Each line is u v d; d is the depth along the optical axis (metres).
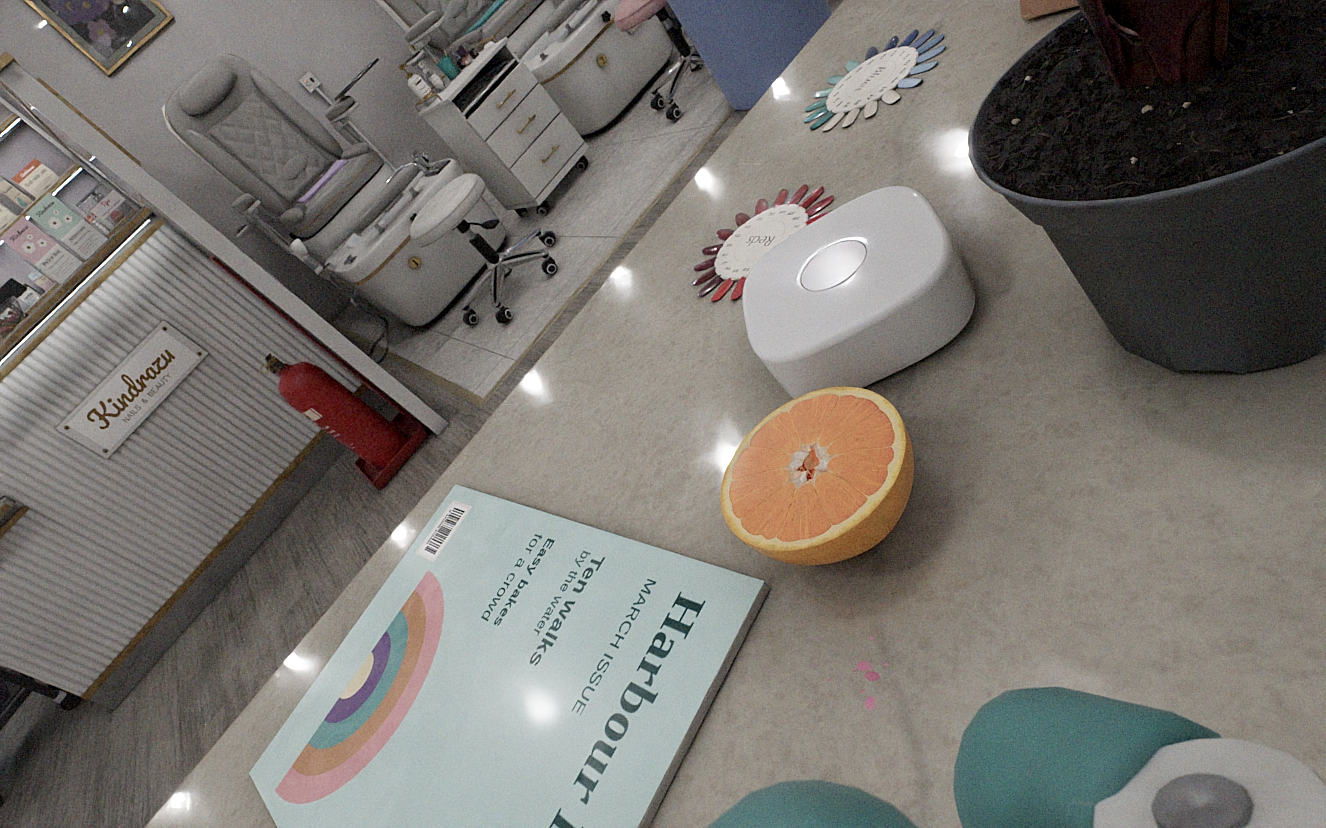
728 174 0.573
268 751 0.441
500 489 0.481
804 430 0.293
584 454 0.447
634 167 3.072
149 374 2.606
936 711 0.232
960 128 0.424
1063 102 0.222
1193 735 0.065
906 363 0.327
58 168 3.777
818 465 0.278
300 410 2.444
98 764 2.558
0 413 2.411
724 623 0.296
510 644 0.368
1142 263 0.214
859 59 0.562
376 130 4.571
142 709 2.626
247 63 3.763
